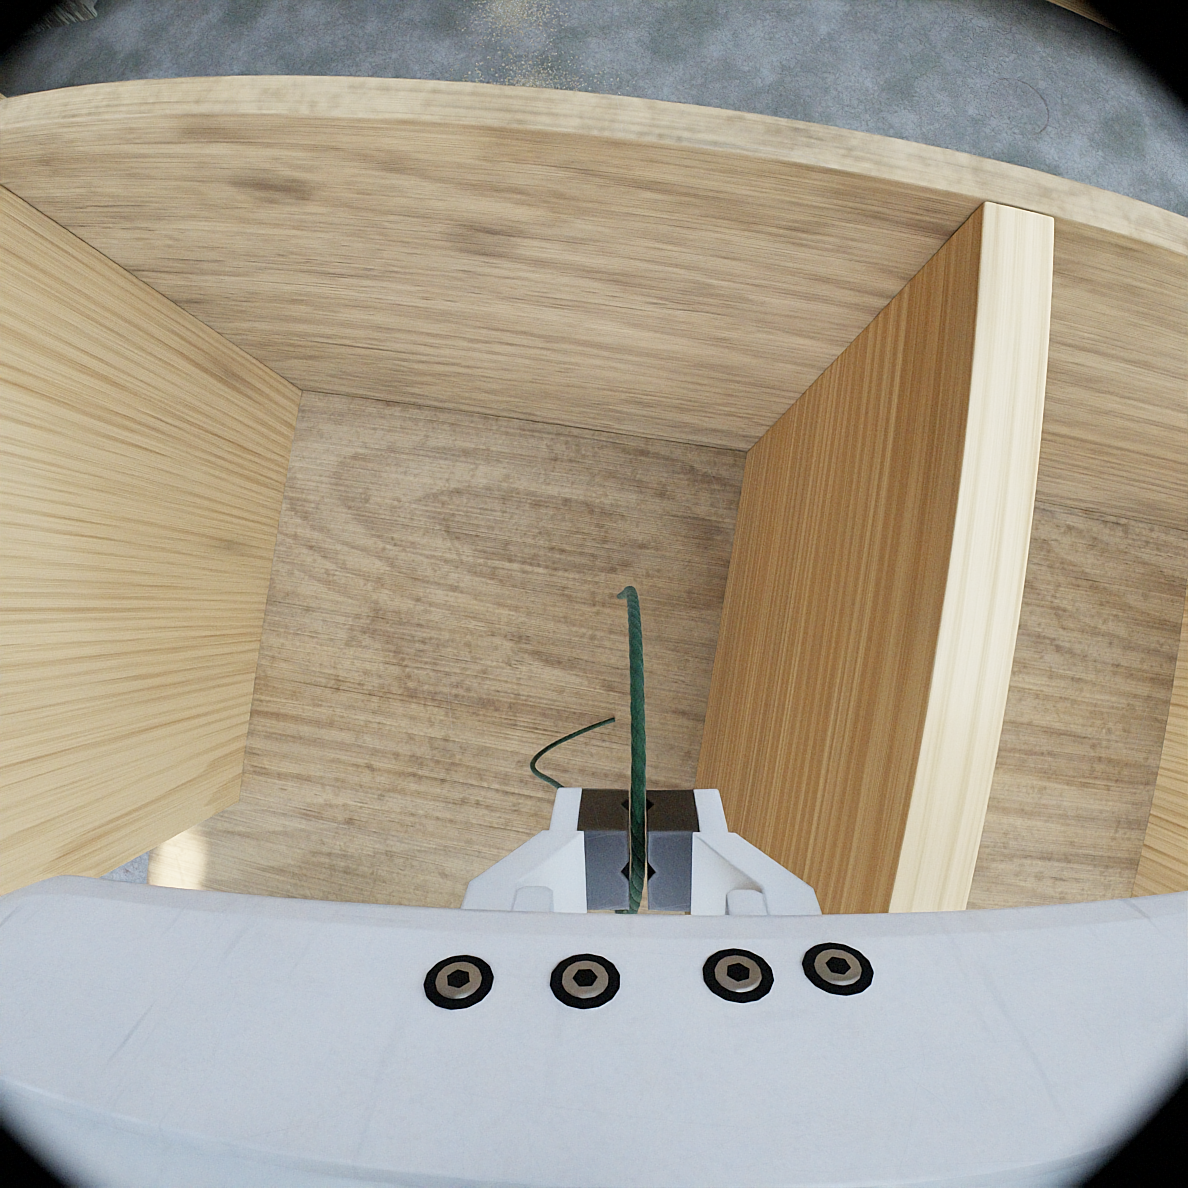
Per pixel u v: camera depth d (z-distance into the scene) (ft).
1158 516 1.319
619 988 0.250
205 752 1.319
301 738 1.475
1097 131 3.973
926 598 0.519
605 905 0.415
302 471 1.483
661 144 0.508
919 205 0.520
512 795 1.450
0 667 0.789
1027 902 1.389
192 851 1.525
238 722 1.438
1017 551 0.487
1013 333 0.489
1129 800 1.380
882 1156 0.178
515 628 1.454
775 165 0.509
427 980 0.256
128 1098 0.200
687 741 1.433
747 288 0.724
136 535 1.025
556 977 0.256
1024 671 1.398
